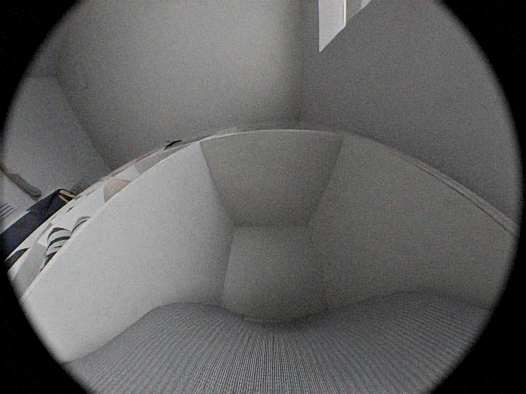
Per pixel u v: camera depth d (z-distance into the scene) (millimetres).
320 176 236
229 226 356
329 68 194
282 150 200
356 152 136
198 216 188
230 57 341
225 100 537
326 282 202
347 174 169
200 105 544
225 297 215
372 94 109
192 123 631
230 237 355
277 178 249
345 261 154
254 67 391
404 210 59
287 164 221
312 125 293
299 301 194
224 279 255
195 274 145
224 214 321
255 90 495
